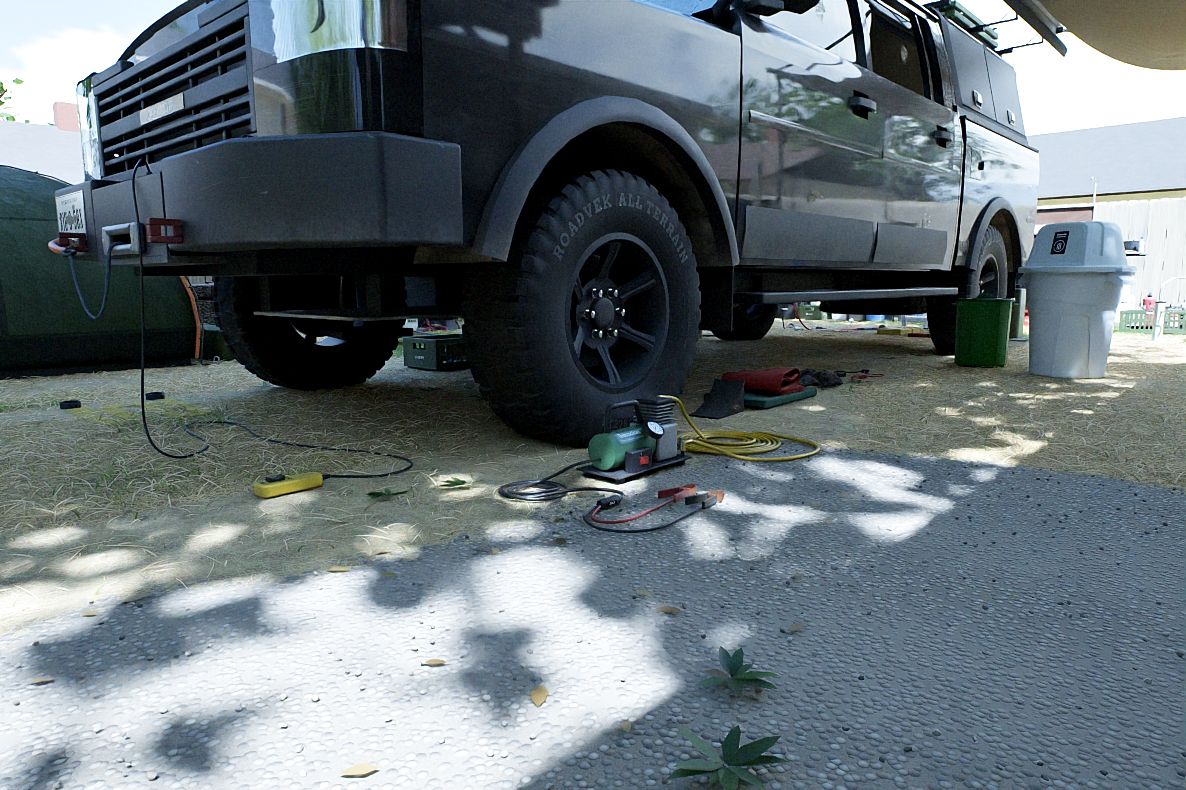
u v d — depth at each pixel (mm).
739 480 1886
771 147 2764
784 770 767
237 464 2052
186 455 2118
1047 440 2327
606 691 914
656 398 2002
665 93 2292
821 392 3318
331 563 1334
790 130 2843
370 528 1529
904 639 1045
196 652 1011
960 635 1057
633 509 1642
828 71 3032
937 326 4874
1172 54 4685
